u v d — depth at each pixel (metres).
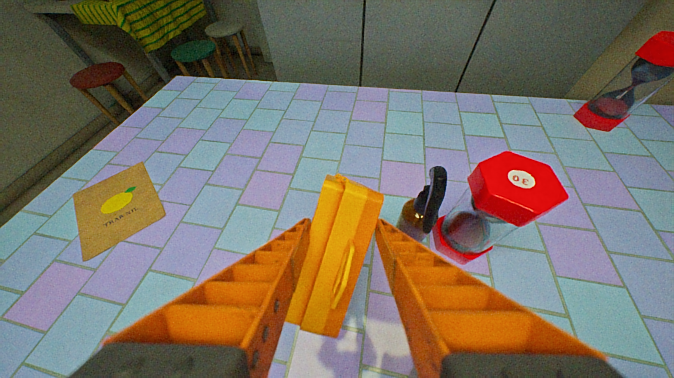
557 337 0.059
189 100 0.637
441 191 0.221
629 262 0.325
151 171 0.481
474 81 0.645
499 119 0.523
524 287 0.313
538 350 0.064
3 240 0.400
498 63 0.597
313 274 0.154
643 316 0.287
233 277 0.094
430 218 0.239
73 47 1.542
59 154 1.608
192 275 0.346
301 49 0.669
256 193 0.433
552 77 0.598
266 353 0.069
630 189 0.396
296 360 0.278
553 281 0.316
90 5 1.266
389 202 0.406
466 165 0.447
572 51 0.545
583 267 0.325
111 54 1.838
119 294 0.335
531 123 0.509
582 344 0.055
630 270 0.319
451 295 0.078
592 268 0.323
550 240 0.350
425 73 0.654
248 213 0.407
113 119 1.622
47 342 0.303
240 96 0.636
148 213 0.416
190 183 0.456
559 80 0.601
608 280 0.313
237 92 0.649
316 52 0.667
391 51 0.625
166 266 0.357
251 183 0.448
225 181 0.454
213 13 1.937
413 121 0.534
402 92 0.607
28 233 0.406
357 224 0.149
